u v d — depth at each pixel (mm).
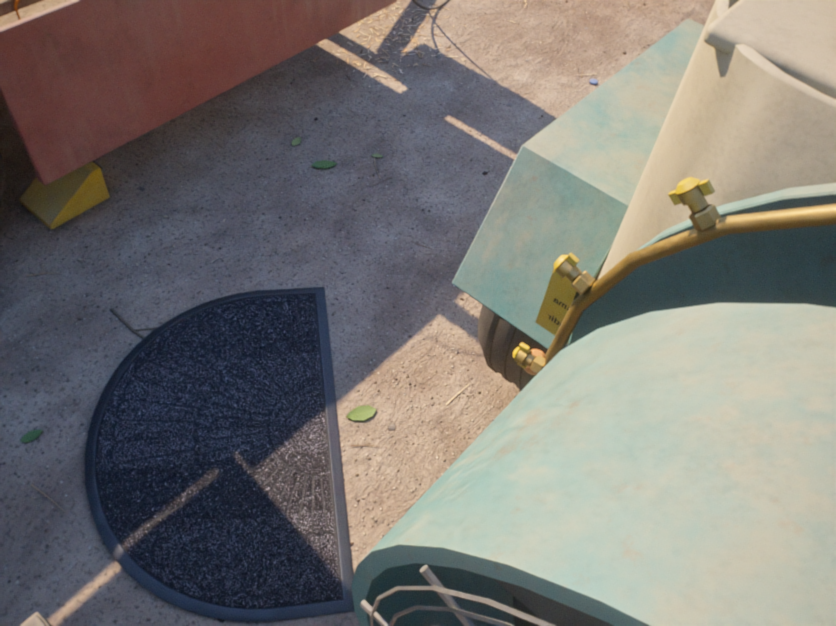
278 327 2004
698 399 529
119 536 1613
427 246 2243
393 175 2431
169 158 2404
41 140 1775
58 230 2175
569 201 1272
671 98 1421
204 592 1557
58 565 1580
